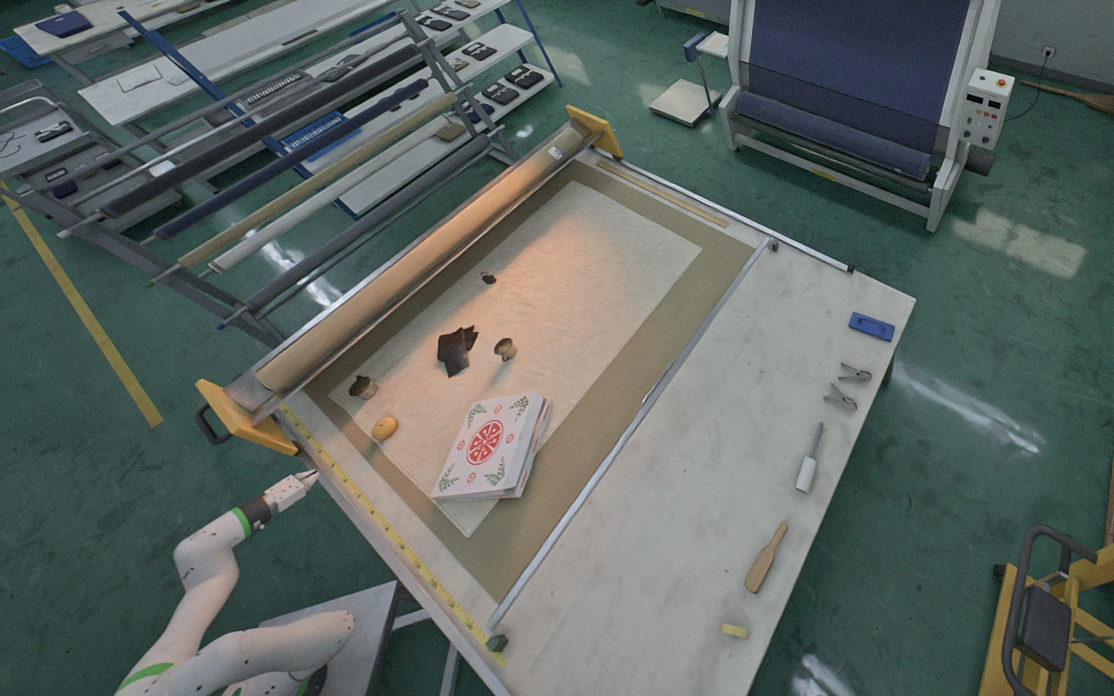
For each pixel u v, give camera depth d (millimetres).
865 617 2201
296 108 2919
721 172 4144
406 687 2112
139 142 2525
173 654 1361
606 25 5920
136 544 2510
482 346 2307
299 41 4383
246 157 4322
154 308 3469
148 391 3058
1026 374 2897
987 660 1974
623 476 1916
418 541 1800
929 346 3038
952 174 3300
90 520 2592
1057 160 4070
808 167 3861
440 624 1627
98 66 5780
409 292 2234
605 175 3047
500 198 2547
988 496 2492
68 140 3565
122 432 2895
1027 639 1385
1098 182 3888
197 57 3047
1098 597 2213
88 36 4612
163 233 2801
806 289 2443
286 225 3319
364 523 1832
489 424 1985
